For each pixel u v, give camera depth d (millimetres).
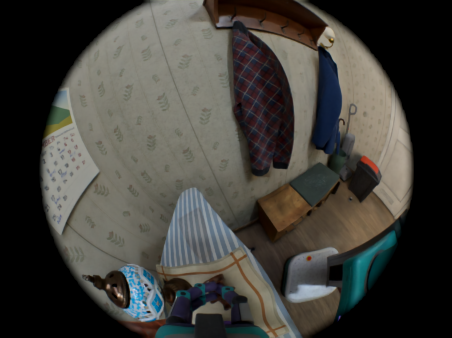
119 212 253
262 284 146
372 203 422
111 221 195
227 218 861
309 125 597
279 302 90
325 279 235
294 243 749
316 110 541
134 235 272
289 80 386
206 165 532
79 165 105
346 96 536
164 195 546
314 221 817
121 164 352
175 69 255
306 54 272
